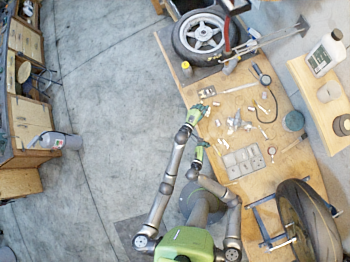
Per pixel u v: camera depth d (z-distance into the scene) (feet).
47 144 6.269
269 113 3.891
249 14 3.767
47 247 8.057
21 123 6.537
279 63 3.598
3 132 5.742
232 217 3.152
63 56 9.191
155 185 7.194
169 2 5.812
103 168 7.779
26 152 6.363
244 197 3.799
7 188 6.411
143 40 8.133
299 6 2.084
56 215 8.098
